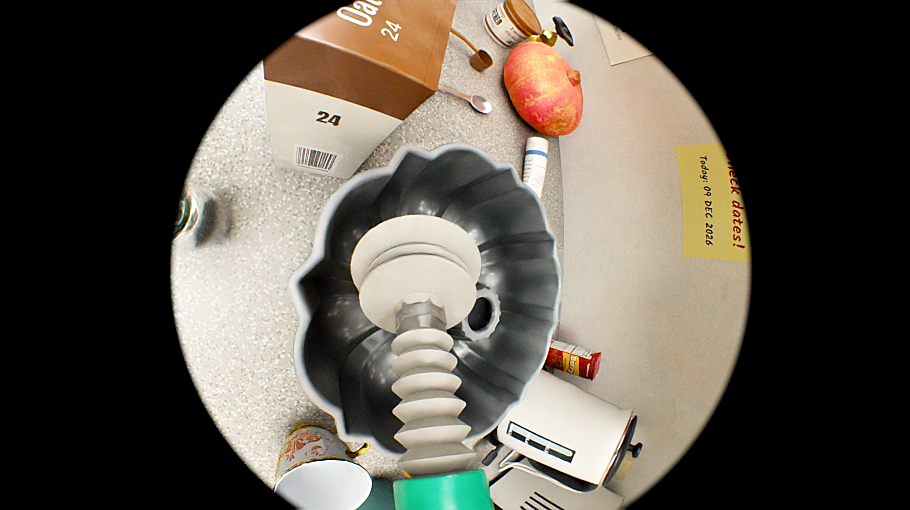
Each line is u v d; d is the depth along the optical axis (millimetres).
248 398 138
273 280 157
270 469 140
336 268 179
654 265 331
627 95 312
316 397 101
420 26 66
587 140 400
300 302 97
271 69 51
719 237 234
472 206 245
